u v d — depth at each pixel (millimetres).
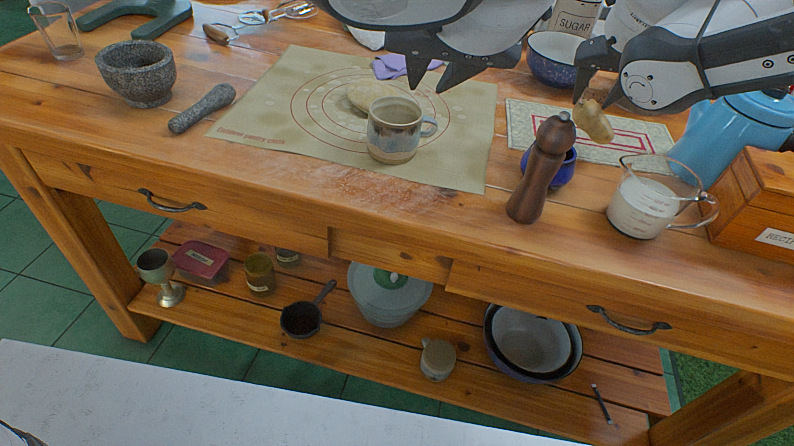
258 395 610
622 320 744
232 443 564
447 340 1295
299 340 1247
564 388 1231
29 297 1491
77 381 598
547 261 638
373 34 1043
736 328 638
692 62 421
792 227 631
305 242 810
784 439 1403
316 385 1379
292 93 877
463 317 1356
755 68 380
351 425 594
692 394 1480
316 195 680
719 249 686
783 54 357
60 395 584
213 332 1242
